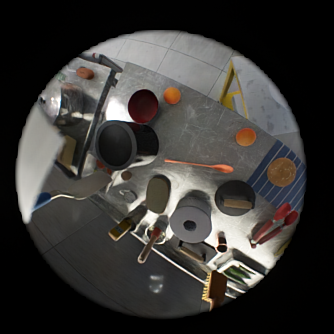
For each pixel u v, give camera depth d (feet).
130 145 1.213
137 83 1.545
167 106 1.501
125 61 4.265
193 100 1.393
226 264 1.596
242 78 1.527
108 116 1.790
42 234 1.261
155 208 1.780
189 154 1.551
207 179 1.551
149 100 1.470
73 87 1.660
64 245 1.320
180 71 3.806
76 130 2.054
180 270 1.804
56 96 1.457
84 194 1.259
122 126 1.160
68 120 1.774
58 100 1.470
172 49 3.684
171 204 1.792
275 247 1.440
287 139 3.266
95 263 1.347
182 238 1.501
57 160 2.137
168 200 1.792
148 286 1.406
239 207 1.322
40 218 1.392
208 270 1.858
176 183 1.694
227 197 1.483
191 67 3.672
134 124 1.284
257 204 1.421
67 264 1.170
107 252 1.533
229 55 3.208
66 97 1.541
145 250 1.455
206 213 1.351
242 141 1.207
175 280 1.629
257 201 1.414
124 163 1.283
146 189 1.756
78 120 1.921
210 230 1.361
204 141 1.462
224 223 1.607
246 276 1.619
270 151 1.251
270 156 1.262
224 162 1.444
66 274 1.075
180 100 1.437
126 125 1.144
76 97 1.692
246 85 1.535
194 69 3.662
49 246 1.204
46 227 1.356
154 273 1.590
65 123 1.796
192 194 1.658
